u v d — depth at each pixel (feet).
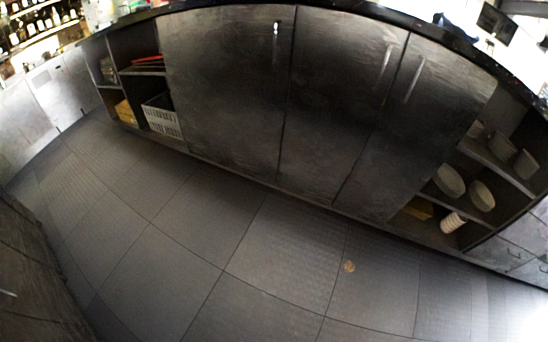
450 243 2.184
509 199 1.244
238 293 2.259
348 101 1.603
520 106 0.988
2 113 2.385
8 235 1.079
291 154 2.449
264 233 2.898
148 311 1.944
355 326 1.878
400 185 1.918
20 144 3.404
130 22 1.784
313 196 2.841
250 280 2.391
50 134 4.697
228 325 1.952
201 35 1.719
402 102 1.251
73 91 4.964
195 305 2.101
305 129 2.075
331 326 1.919
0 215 1.102
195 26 1.652
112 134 4.774
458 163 2.270
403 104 1.332
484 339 1.045
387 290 2.170
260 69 1.780
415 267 2.349
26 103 3.209
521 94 0.500
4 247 0.869
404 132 1.497
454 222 2.064
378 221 2.527
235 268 2.503
